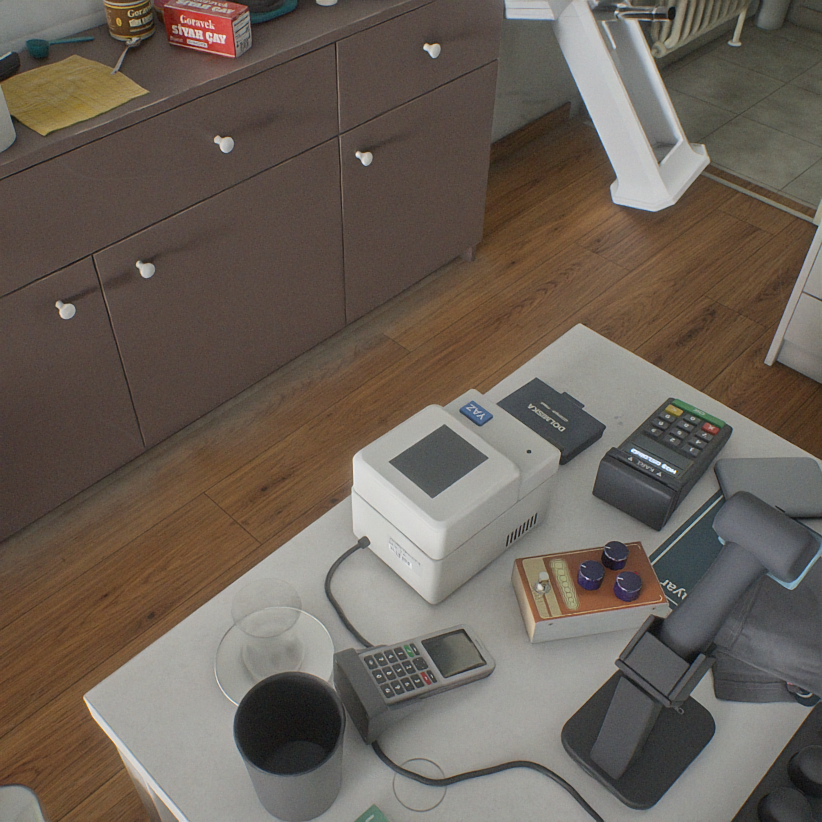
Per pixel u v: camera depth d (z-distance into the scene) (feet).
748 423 3.553
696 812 2.524
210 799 2.537
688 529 3.194
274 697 2.458
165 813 3.124
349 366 7.334
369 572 3.061
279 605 2.970
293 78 5.585
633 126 8.102
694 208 8.938
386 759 2.601
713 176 9.320
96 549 6.082
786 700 2.746
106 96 4.988
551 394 3.568
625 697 2.320
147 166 5.150
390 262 7.296
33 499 5.842
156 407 6.219
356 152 6.338
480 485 2.786
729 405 7.064
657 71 8.011
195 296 5.943
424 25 6.171
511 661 2.838
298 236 6.356
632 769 2.552
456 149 7.150
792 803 2.331
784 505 3.209
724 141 9.832
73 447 5.858
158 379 6.093
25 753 5.119
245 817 2.505
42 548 6.084
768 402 7.090
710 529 3.195
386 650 2.705
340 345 7.508
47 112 4.858
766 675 2.772
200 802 2.532
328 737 2.554
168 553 6.064
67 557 6.035
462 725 2.692
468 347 7.504
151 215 5.348
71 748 5.141
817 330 6.905
